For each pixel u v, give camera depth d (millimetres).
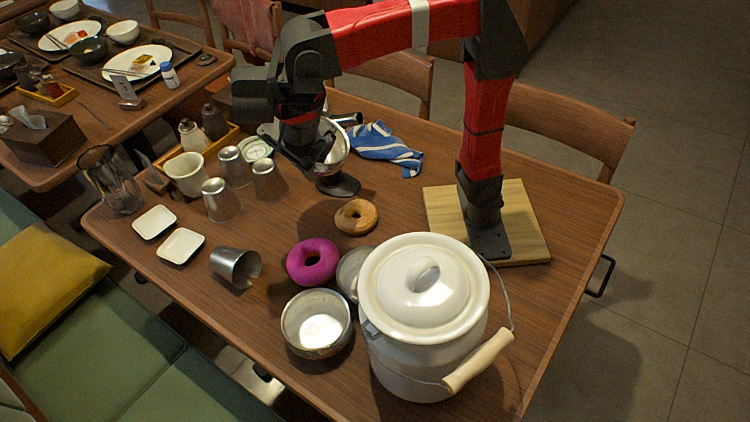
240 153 1007
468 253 613
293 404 1429
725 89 2283
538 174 986
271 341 780
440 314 551
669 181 1904
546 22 2516
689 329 1471
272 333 790
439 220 904
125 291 1238
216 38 3143
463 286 572
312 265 879
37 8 1991
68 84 1439
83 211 2103
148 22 3434
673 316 1506
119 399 1028
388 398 699
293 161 696
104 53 1485
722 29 2665
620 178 1940
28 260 1191
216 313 826
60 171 1144
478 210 835
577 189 947
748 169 1910
